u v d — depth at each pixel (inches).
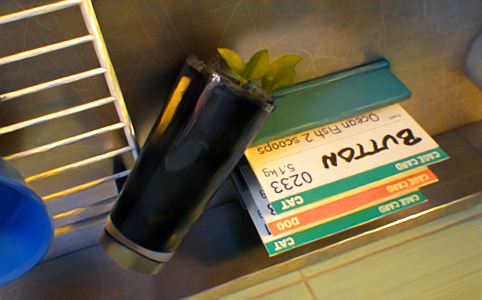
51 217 12.84
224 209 19.55
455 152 20.90
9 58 11.24
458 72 19.30
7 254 14.19
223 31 14.19
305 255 17.83
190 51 14.27
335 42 15.98
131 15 12.86
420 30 16.97
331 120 15.55
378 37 16.50
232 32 14.32
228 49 13.76
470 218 19.58
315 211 14.90
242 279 17.36
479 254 18.40
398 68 17.91
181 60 14.37
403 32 16.75
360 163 14.81
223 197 19.53
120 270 17.87
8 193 13.80
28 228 14.02
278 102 16.14
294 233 15.59
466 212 19.79
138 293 17.16
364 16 15.66
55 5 10.78
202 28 13.88
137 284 17.42
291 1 14.30
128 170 15.10
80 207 15.53
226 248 18.24
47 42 12.56
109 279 17.64
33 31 12.24
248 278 17.46
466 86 20.11
